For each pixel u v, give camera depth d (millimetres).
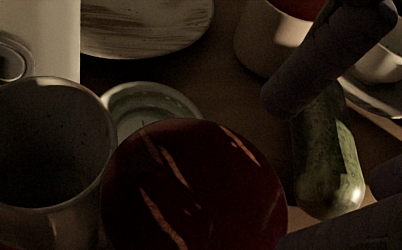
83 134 230
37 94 208
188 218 145
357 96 383
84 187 262
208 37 402
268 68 365
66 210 165
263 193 161
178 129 171
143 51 339
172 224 142
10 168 232
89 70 335
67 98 212
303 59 98
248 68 377
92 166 245
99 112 204
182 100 312
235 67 384
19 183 249
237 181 161
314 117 306
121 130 296
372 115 396
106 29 361
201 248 140
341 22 84
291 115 114
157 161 157
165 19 391
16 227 170
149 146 161
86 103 209
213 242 142
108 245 139
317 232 82
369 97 392
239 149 173
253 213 154
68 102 214
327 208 269
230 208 152
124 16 378
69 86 205
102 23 364
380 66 367
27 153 239
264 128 345
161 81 348
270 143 337
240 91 366
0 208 155
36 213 158
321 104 311
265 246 148
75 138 237
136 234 138
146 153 159
